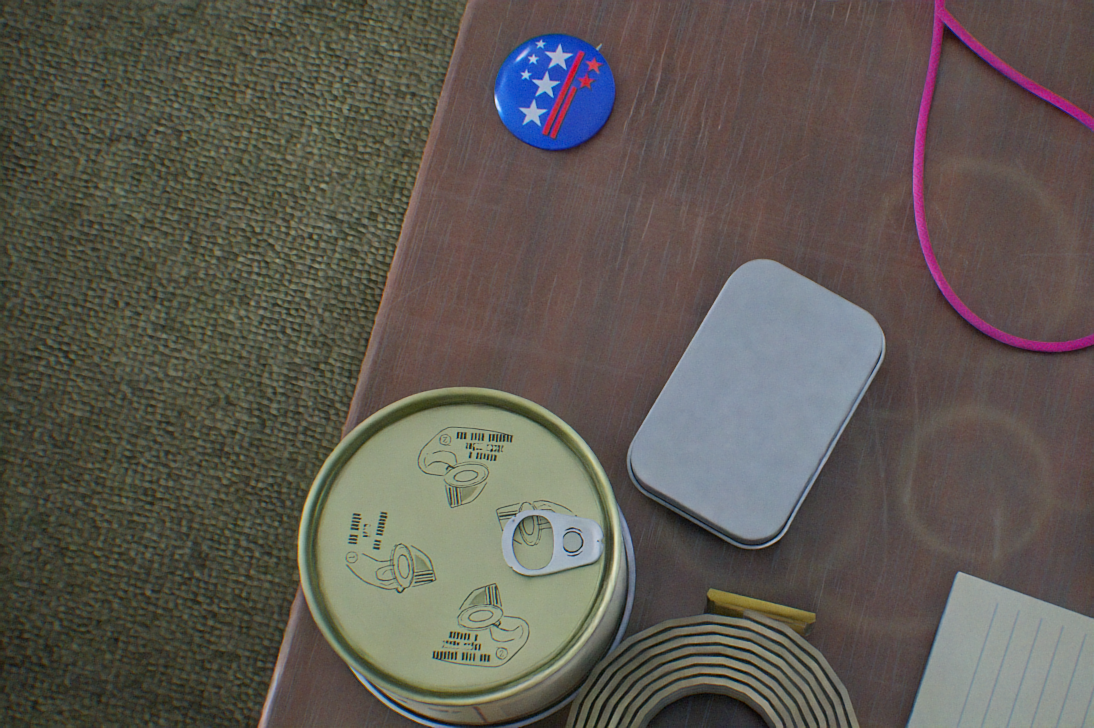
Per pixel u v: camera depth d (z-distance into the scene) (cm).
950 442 72.5
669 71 75.6
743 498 69.7
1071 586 71.3
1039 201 74.5
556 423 65.8
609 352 73.1
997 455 72.4
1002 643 70.1
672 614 71.0
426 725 70.1
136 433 125.4
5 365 126.3
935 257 74.0
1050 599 71.2
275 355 126.6
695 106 75.3
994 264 74.0
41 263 127.8
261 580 123.4
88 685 121.9
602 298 73.6
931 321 73.5
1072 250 74.1
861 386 70.6
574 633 64.6
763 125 75.1
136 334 126.8
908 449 72.4
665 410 70.3
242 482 124.7
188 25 131.5
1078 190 74.7
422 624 64.6
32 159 129.3
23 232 128.2
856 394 70.6
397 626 64.5
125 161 129.3
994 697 69.7
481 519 65.5
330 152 129.6
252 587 123.3
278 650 122.4
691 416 70.3
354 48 131.2
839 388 70.6
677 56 75.7
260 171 129.3
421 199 74.4
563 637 64.5
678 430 70.2
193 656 122.3
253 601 123.1
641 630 70.9
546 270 73.8
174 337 126.8
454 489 65.7
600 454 72.3
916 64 75.7
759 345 70.9
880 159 74.9
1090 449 72.5
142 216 128.5
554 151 74.8
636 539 71.6
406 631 64.5
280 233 128.3
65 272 127.7
